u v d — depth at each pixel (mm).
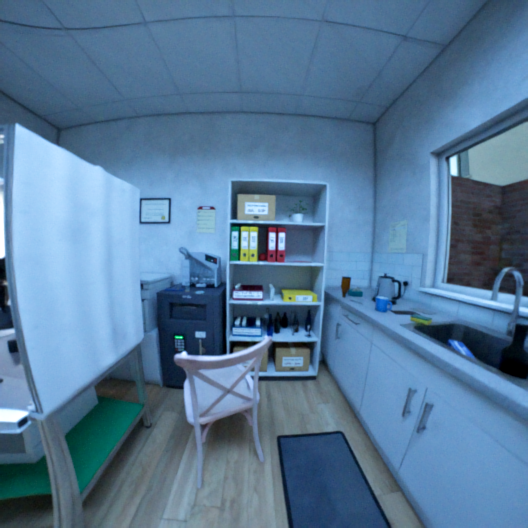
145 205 1749
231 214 1508
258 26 895
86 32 824
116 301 791
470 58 755
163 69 1170
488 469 367
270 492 689
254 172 1752
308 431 1053
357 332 1168
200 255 1599
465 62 779
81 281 597
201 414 733
